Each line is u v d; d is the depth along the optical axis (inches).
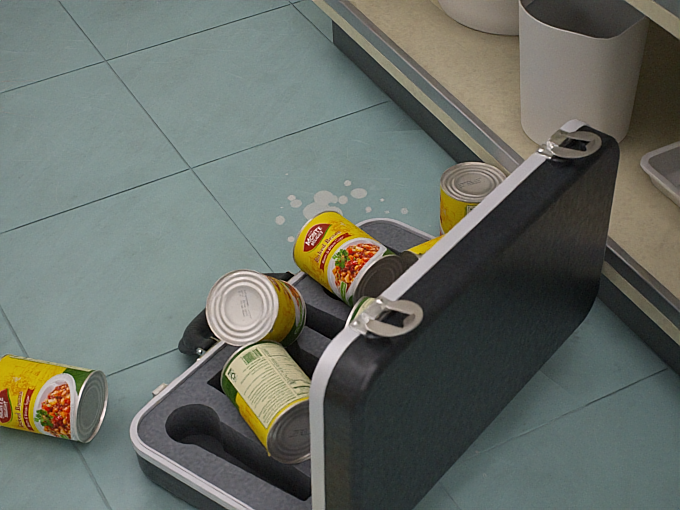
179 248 67.14
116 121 75.24
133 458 57.29
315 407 45.33
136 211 69.38
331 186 70.35
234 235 67.72
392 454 47.83
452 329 47.62
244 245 67.13
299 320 57.86
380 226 64.56
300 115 75.07
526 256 50.41
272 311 54.99
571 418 58.10
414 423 48.29
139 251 67.07
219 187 70.59
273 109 75.57
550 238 51.62
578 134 52.22
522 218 49.41
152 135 74.16
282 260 66.22
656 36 71.79
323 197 69.66
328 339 59.09
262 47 80.24
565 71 61.41
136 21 82.84
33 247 67.57
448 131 71.07
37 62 79.87
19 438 58.33
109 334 62.83
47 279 65.78
